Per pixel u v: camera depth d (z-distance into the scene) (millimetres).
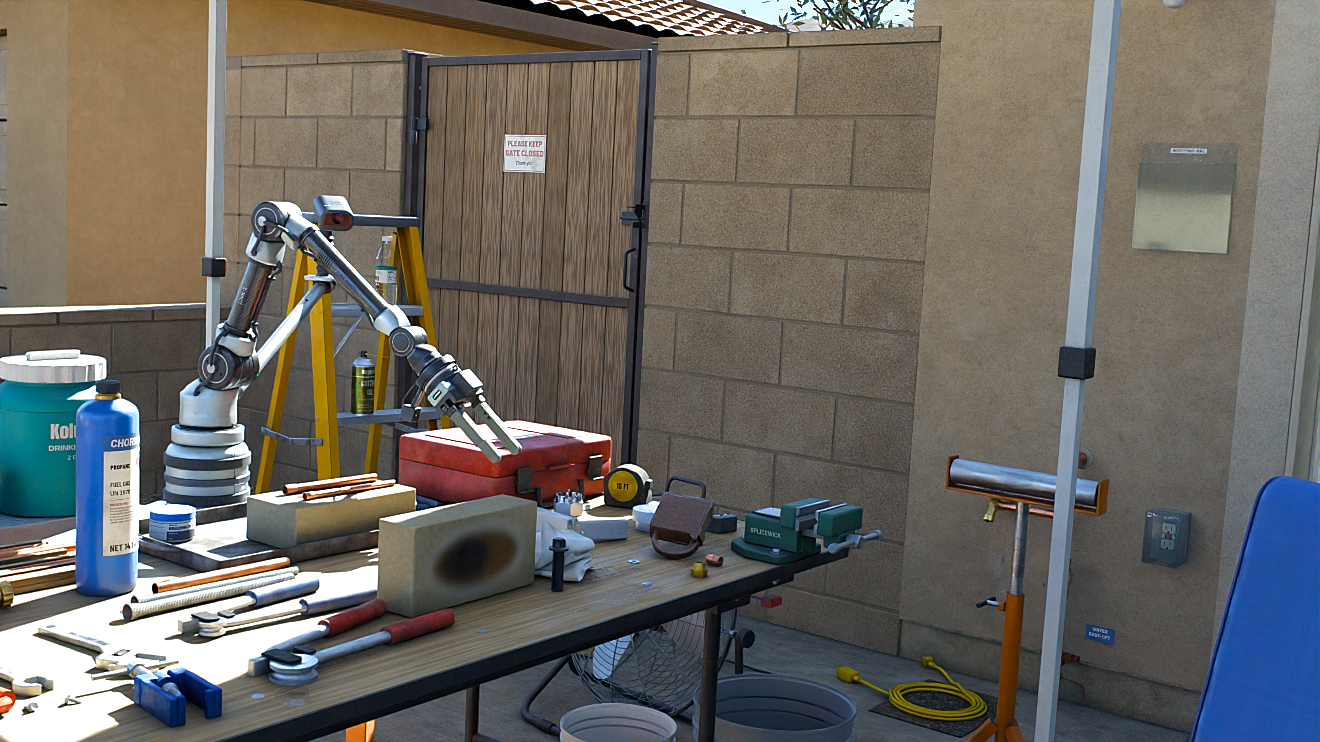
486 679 1659
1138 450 3576
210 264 3657
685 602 1856
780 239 4208
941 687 3734
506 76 4928
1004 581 3824
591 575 1937
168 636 1581
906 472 3990
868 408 4054
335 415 3910
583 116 4719
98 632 1582
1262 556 987
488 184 5013
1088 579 3677
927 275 3914
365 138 5338
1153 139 3507
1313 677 939
